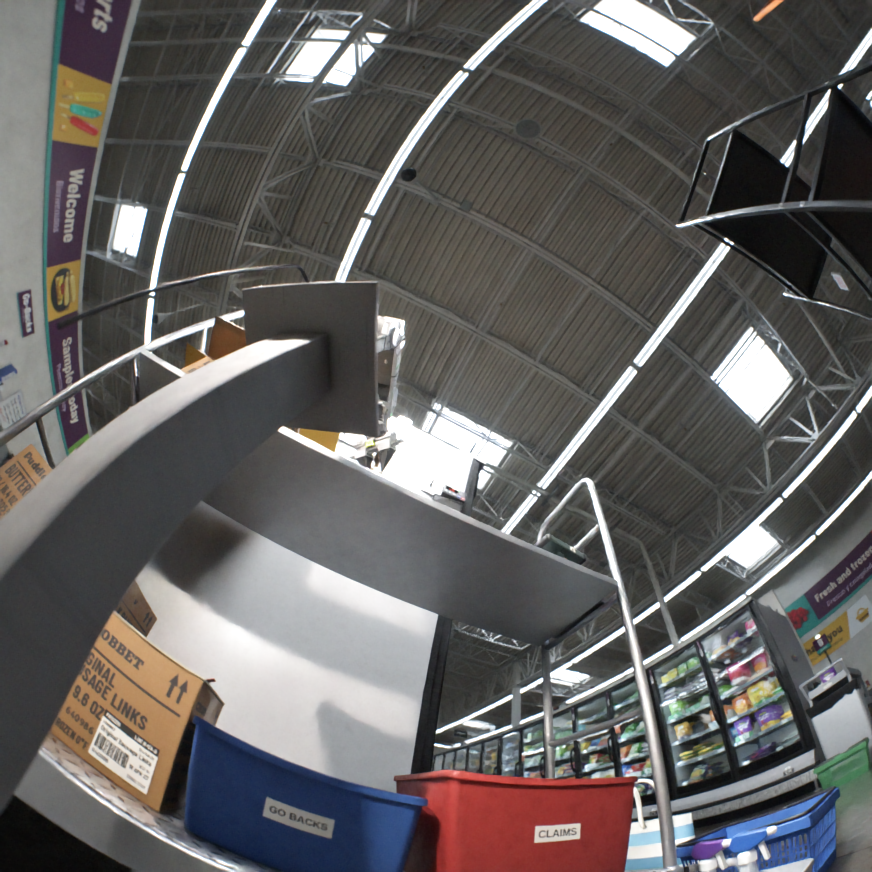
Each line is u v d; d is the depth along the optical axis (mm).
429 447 1829
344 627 880
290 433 625
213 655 580
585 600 905
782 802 1350
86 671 143
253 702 570
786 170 381
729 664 3042
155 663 246
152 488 184
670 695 3202
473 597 902
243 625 693
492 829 318
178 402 216
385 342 785
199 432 240
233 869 95
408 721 770
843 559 5900
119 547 144
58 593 71
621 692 4149
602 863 315
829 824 280
